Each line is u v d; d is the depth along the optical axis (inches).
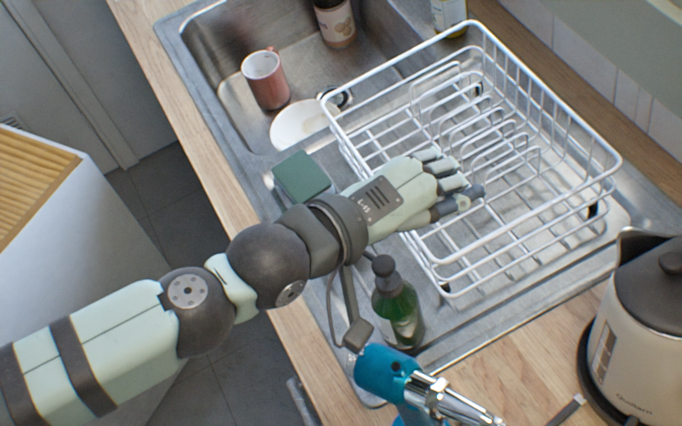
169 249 94.92
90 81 93.67
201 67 63.73
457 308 42.30
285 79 62.58
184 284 23.02
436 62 53.11
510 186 46.13
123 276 71.97
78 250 66.08
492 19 54.45
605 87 47.56
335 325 42.99
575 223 43.84
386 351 29.03
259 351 84.10
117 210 68.71
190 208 98.04
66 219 63.91
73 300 67.34
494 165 47.20
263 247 23.93
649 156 45.21
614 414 36.68
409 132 50.32
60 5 85.82
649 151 45.40
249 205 49.43
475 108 49.12
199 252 93.67
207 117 54.69
